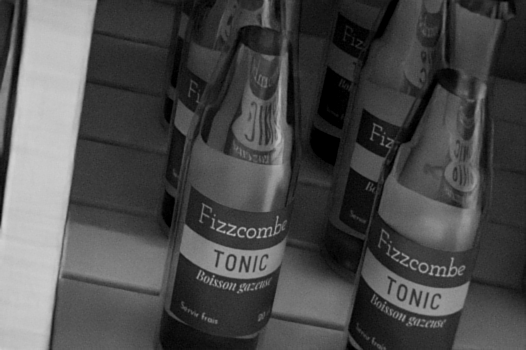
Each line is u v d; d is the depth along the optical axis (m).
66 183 0.541
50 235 0.549
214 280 0.635
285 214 0.635
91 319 0.681
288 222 0.642
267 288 0.647
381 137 0.725
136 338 0.678
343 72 0.824
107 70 0.888
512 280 0.801
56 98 0.526
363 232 0.746
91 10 0.514
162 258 0.737
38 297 0.559
